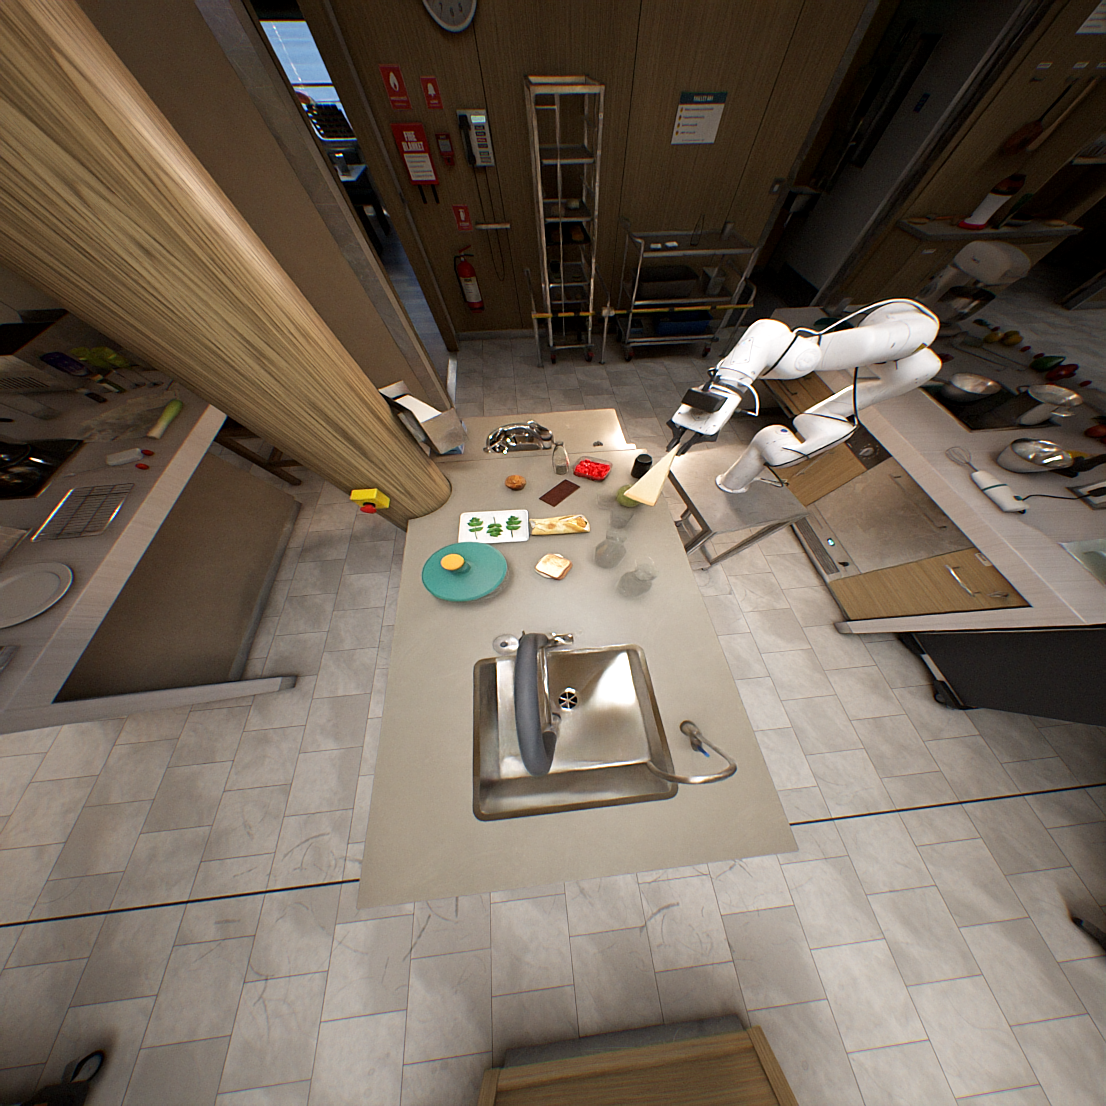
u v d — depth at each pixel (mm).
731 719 794
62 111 295
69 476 1184
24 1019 1081
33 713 832
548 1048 1040
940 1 2069
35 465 1209
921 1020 1079
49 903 1221
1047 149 2235
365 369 2107
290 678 1591
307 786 1404
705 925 1191
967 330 1714
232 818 1349
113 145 323
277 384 557
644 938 1174
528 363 3076
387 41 1657
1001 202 2335
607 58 1767
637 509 1127
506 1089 932
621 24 1673
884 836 1318
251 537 1778
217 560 1585
